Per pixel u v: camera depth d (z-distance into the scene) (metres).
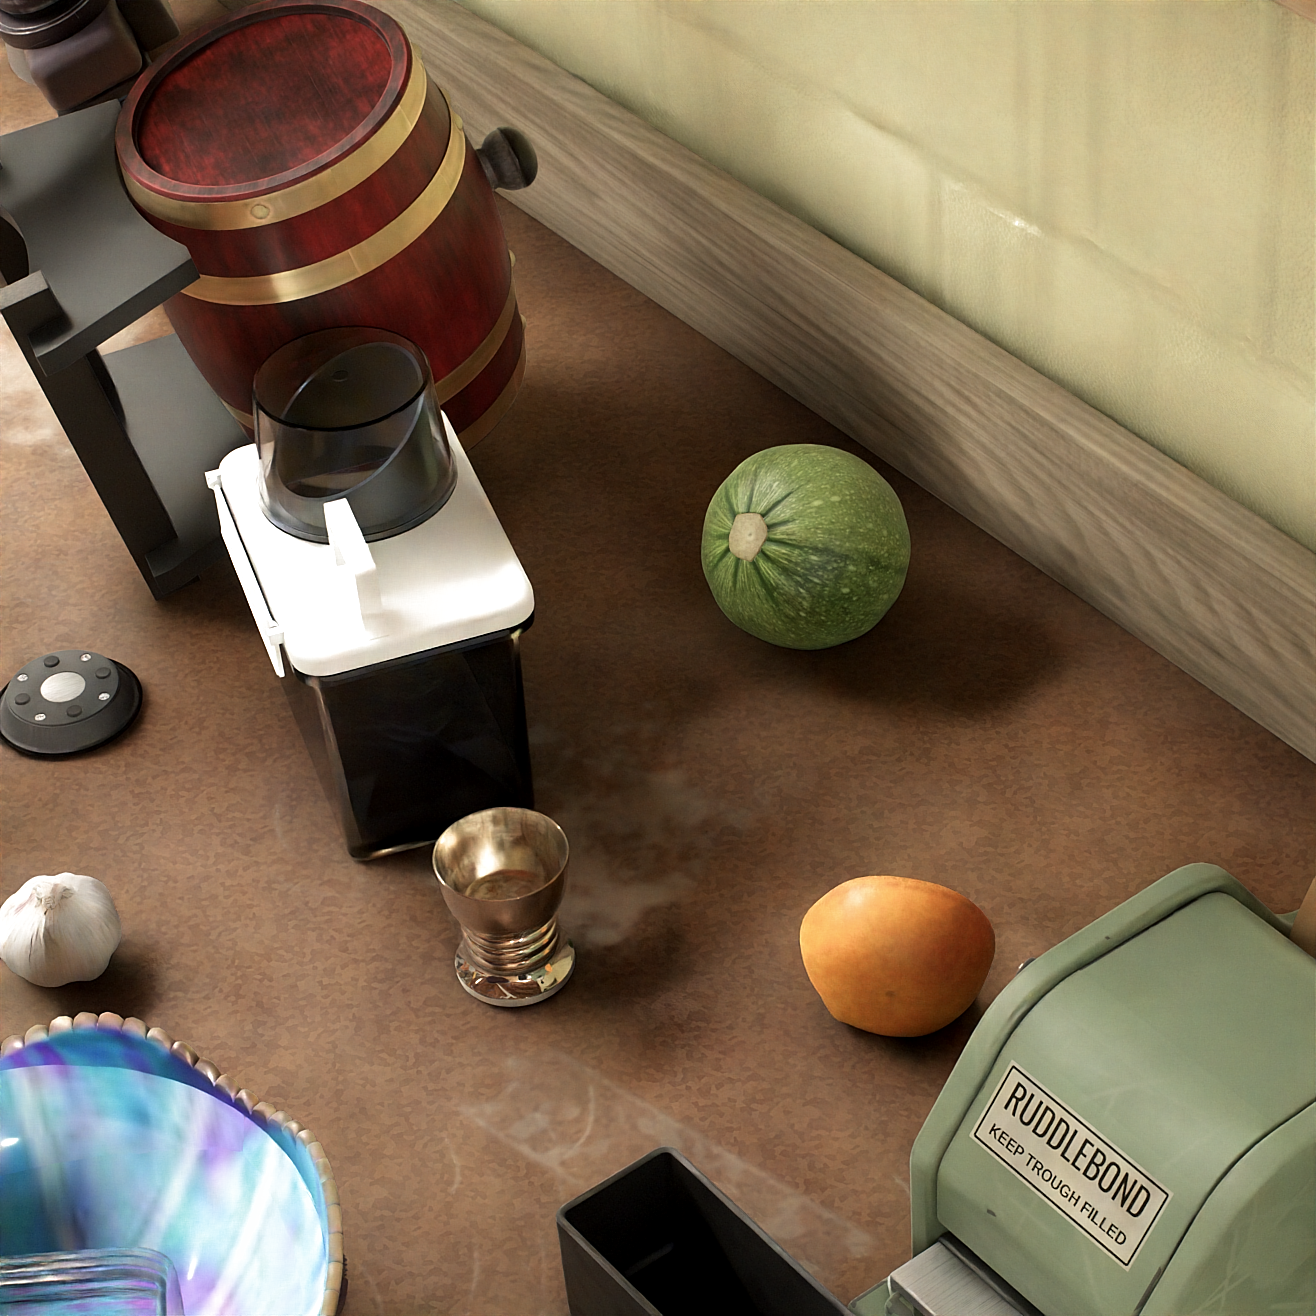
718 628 1.510
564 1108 1.298
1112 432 1.454
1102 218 1.422
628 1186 1.202
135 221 1.452
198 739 1.475
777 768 1.437
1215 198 1.353
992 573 1.527
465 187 1.486
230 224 1.430
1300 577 1.372
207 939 1.380
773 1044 1.317
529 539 1.566
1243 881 1.368
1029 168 1.449
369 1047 1.329
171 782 1.454
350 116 1.444
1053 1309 1.072
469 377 1.526
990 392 1.491
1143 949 1.093
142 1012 1.351
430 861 1.407
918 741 1.445
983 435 1.511
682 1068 1.310
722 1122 1.288
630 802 1.427
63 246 1.453
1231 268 1.366
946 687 1.470
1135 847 1.387
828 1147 1.275
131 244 1.442
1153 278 1.412
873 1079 1.300
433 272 1.475
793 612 1.443
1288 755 1.423
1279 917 1.170
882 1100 1.291
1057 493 1.484
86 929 1.342
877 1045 1.313
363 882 1.400
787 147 1.600
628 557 1.552
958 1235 1.105
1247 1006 1.071
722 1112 1.292
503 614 1.336
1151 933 1.099
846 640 1.470
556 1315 1.221
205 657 1.517
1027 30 1.404
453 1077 1.314
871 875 1.385
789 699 1.470
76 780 1.459
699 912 1.375
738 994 1.339
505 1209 1.261
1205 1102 1.041
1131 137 1.380
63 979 1.348
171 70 1.498
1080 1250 1.054
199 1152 1.221
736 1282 1.209
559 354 1.677
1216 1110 1.038
